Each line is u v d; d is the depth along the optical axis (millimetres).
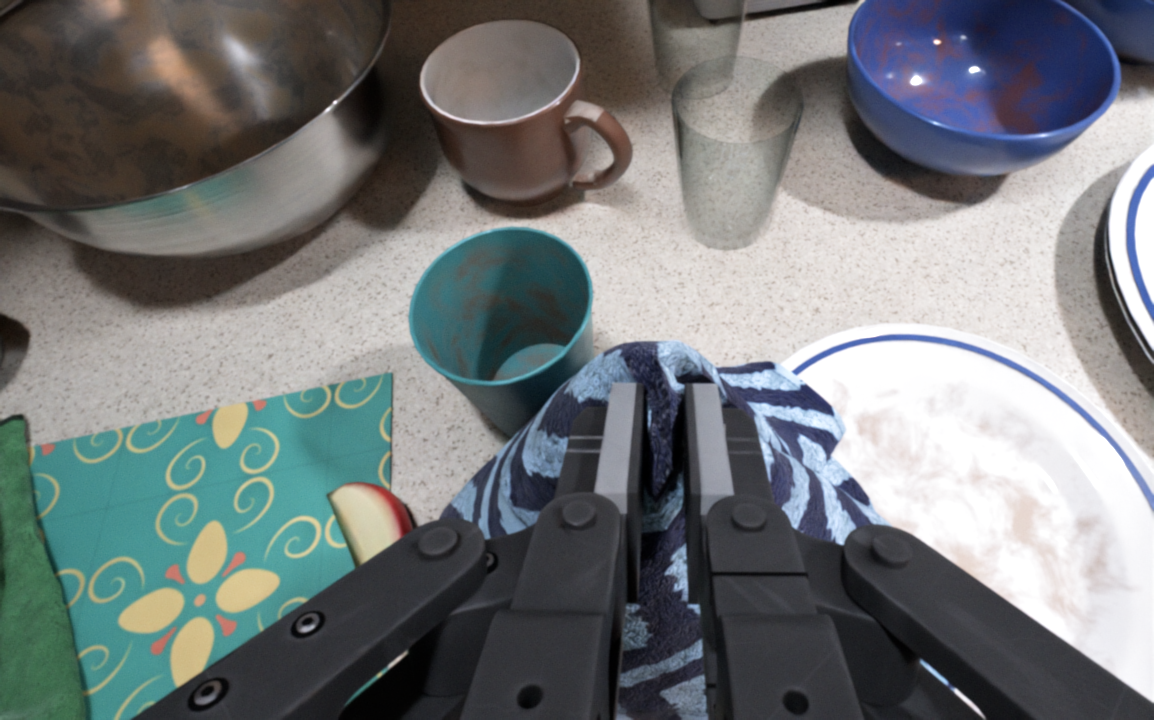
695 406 122
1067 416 302
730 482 101
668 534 137
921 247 380
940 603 78
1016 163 354
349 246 393
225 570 288
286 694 67
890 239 384
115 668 268
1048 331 346
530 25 375
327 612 76
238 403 337
